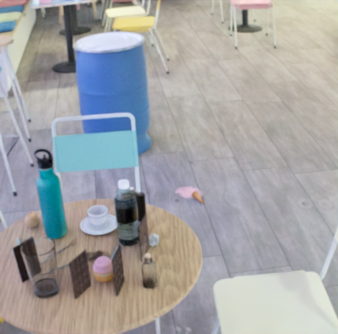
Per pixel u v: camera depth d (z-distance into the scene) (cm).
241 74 533.7
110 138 243.7
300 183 351.4
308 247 293.3
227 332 178.0
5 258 170.6
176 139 415.3
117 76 365.1
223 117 446.2
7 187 365.6
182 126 434.9
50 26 749.4
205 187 353.3
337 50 594.6
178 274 160.7
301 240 299.1
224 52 598.0
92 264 166.6
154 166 380.6
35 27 751.7
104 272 157.5
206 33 669.2
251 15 744.0
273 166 372.5
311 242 297.0
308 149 391.5
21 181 371.7
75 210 193.3
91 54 361.6
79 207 194.9
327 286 264.9
